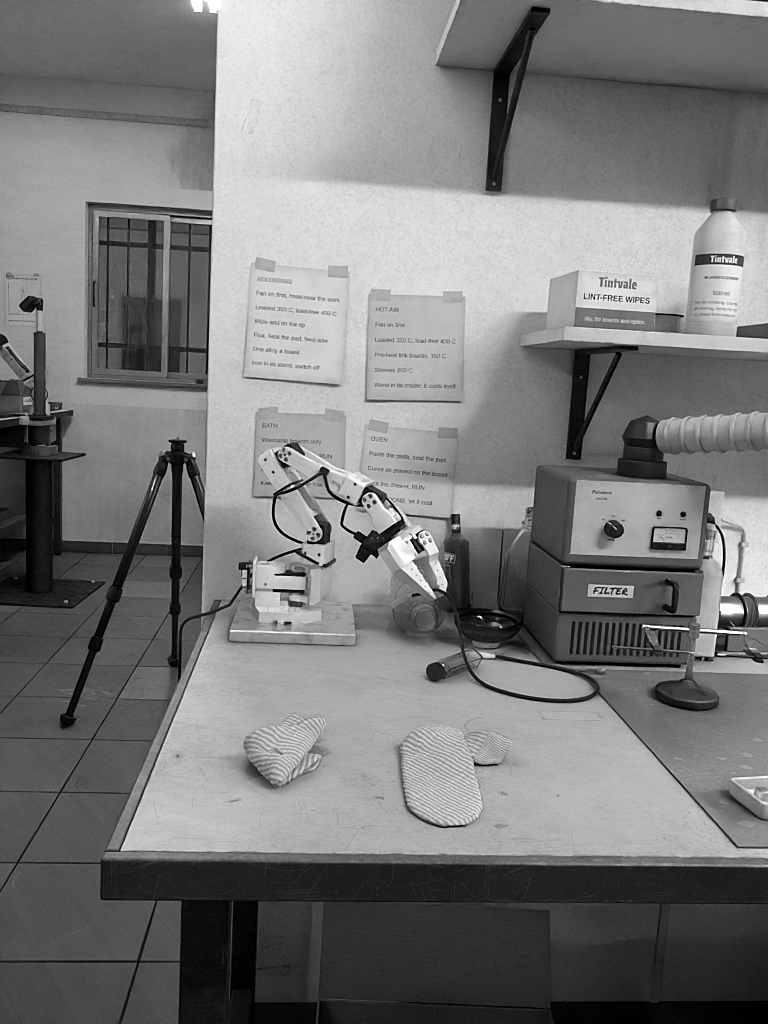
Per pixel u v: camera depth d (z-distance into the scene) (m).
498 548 1.396
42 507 4.153
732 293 1.180
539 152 1.309
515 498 1.386
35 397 4.006
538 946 1.358
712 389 1.384
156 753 0.812
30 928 1.749
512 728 0.919
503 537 1.385
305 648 1.148
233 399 1.329
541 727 0.926
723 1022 1.552
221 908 0.722
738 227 1.170
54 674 3.172
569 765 0.836
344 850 0.664
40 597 4.138
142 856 0.640
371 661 1.111
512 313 1.342
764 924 1.536
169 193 4.964
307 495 1.230
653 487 1.105
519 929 1.364
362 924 1.359
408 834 0.693
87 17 3.952
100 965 1.654
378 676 1.056
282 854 0.653
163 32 4.078
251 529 1.361
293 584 1.220
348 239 1.307
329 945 1.349
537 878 0.663
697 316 1.194
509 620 1.229
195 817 0.700
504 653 1.175
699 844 0.702
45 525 4.175
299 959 1.478
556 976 1.520
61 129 4.870
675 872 0.671
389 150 1.292
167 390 5.128
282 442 1.343
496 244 1.324
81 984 1.600
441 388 1.347
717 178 1.335
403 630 1.256
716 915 1.526
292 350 1.322
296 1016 1.487
